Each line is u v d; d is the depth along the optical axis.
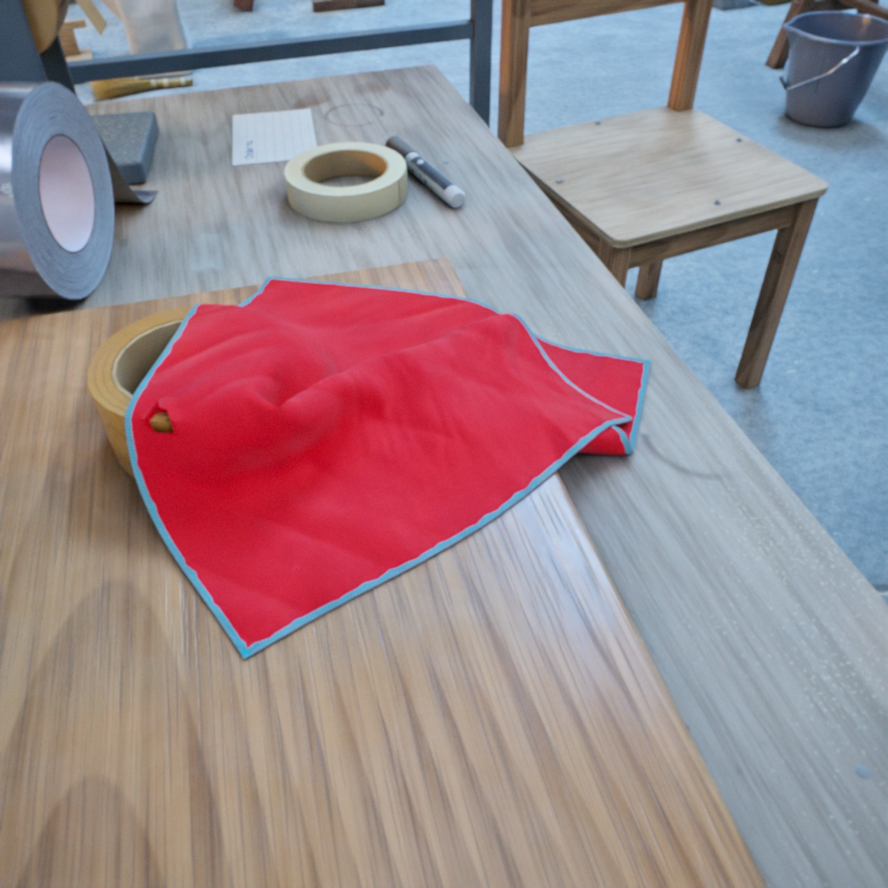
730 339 1.819
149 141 0.776
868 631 0.391
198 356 0.430
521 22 1.385
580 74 3.015
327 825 0.305
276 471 0.429
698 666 0.379
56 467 0.445
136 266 0.643
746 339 1.644
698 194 1.379
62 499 0.428
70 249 0.593
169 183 0.747
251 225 0.688
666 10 3.557
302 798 0.312
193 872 0.294
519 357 0.510
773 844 0.321
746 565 0.421
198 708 0.340
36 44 0.688
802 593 0.408
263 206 0.712
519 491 0.425
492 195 0.721
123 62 1.184
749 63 3.071
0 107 0.514
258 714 0.338
